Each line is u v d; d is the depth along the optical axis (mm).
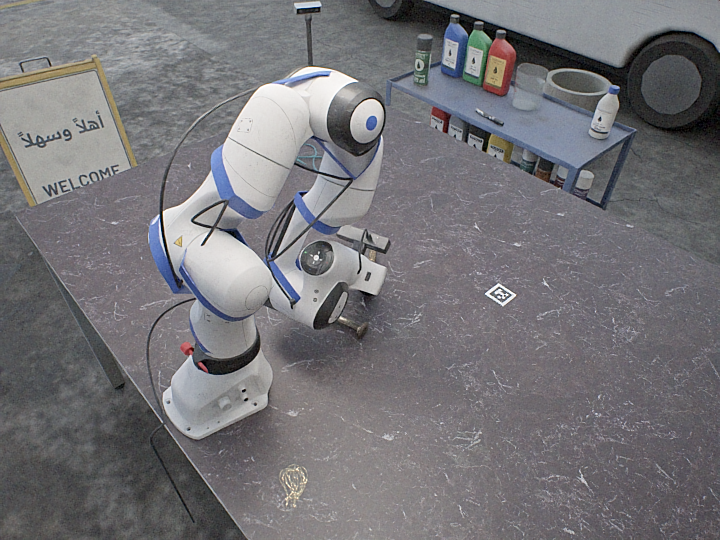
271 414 1031
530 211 1528
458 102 2107
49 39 4850
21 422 1949
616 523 883
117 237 1420
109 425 1948
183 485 1787
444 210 1526
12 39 4855
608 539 864
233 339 926
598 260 1375
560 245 1418
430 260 1367
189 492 1770
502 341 1172
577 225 1483
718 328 1206
